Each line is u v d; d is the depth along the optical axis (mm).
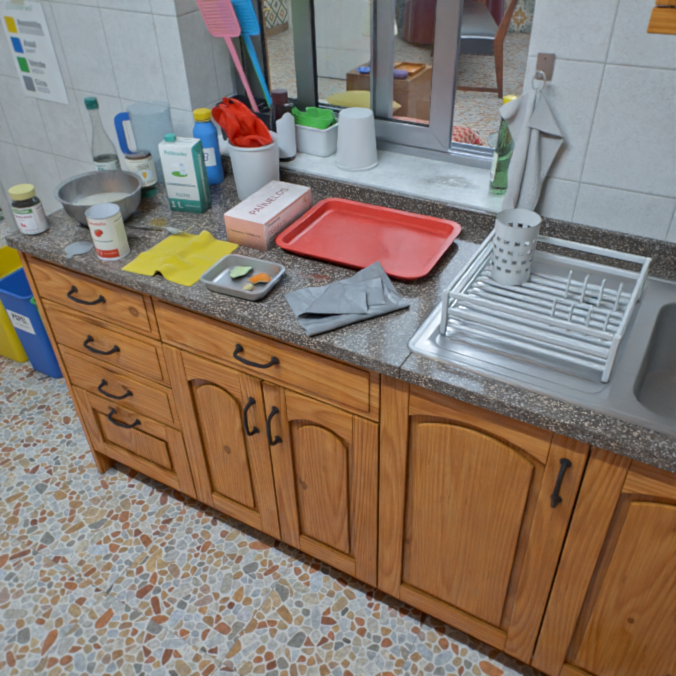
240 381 1528
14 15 2081
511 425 1182
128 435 1969
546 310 1318
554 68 1376
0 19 2127
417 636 1741
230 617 1797
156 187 1849
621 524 1192
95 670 1696
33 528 2050
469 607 1558
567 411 1115
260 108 1976
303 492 1654
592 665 1440
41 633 1779
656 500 1124
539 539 1306
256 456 1669
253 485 1776
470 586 1511
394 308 1353
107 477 2205
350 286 1374
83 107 2153
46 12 2011
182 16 1800
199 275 1494
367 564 1678
